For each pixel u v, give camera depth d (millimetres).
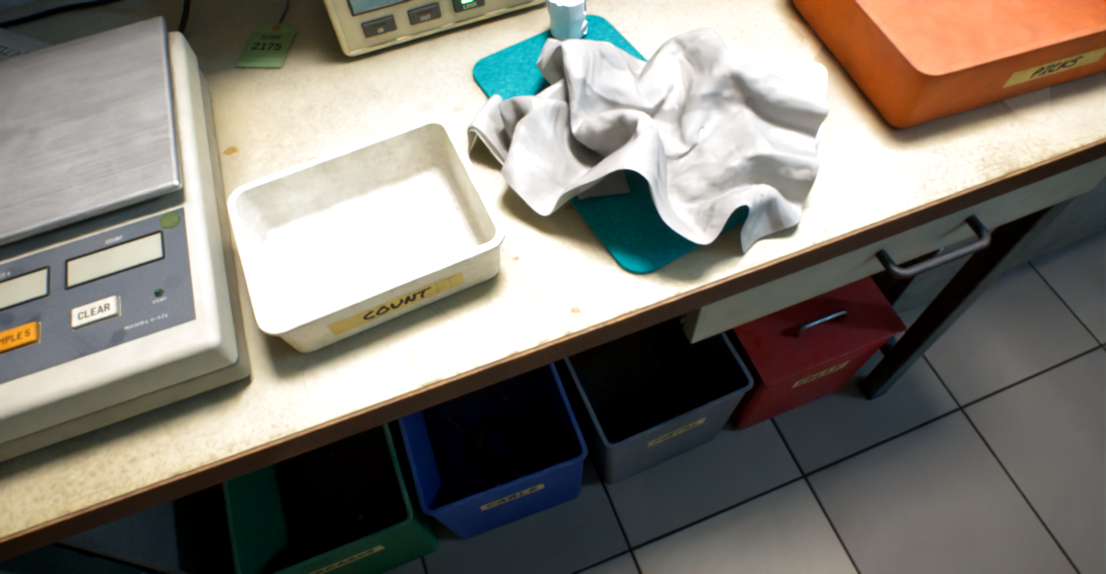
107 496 451
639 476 1233
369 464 1256
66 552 636
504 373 507
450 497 1220
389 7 631
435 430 1289
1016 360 1318
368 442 1282
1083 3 663
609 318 507
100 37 561
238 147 611
